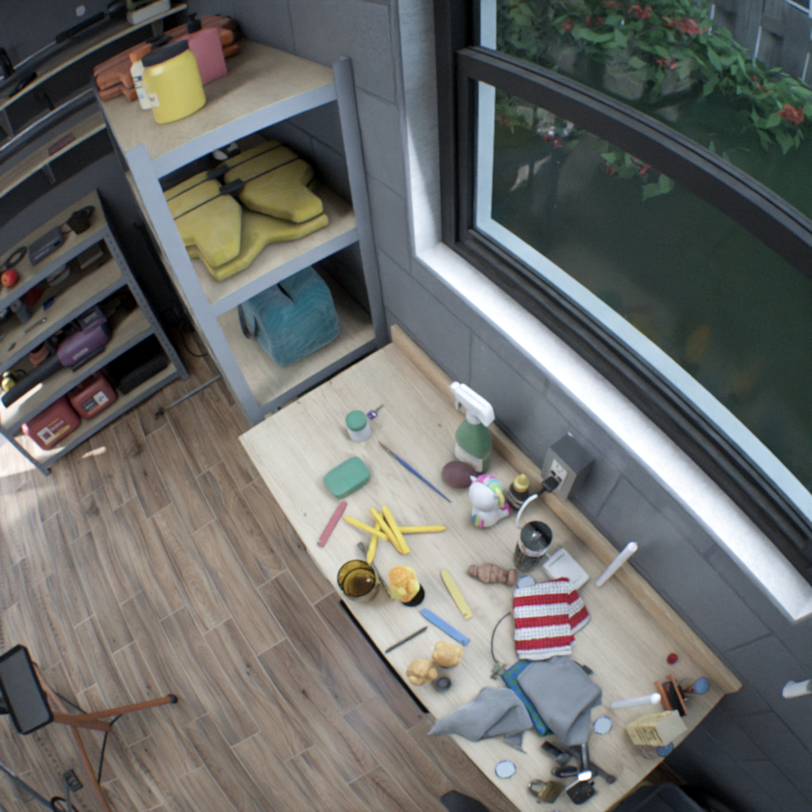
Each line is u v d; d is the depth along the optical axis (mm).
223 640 1801
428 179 966
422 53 746
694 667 904
